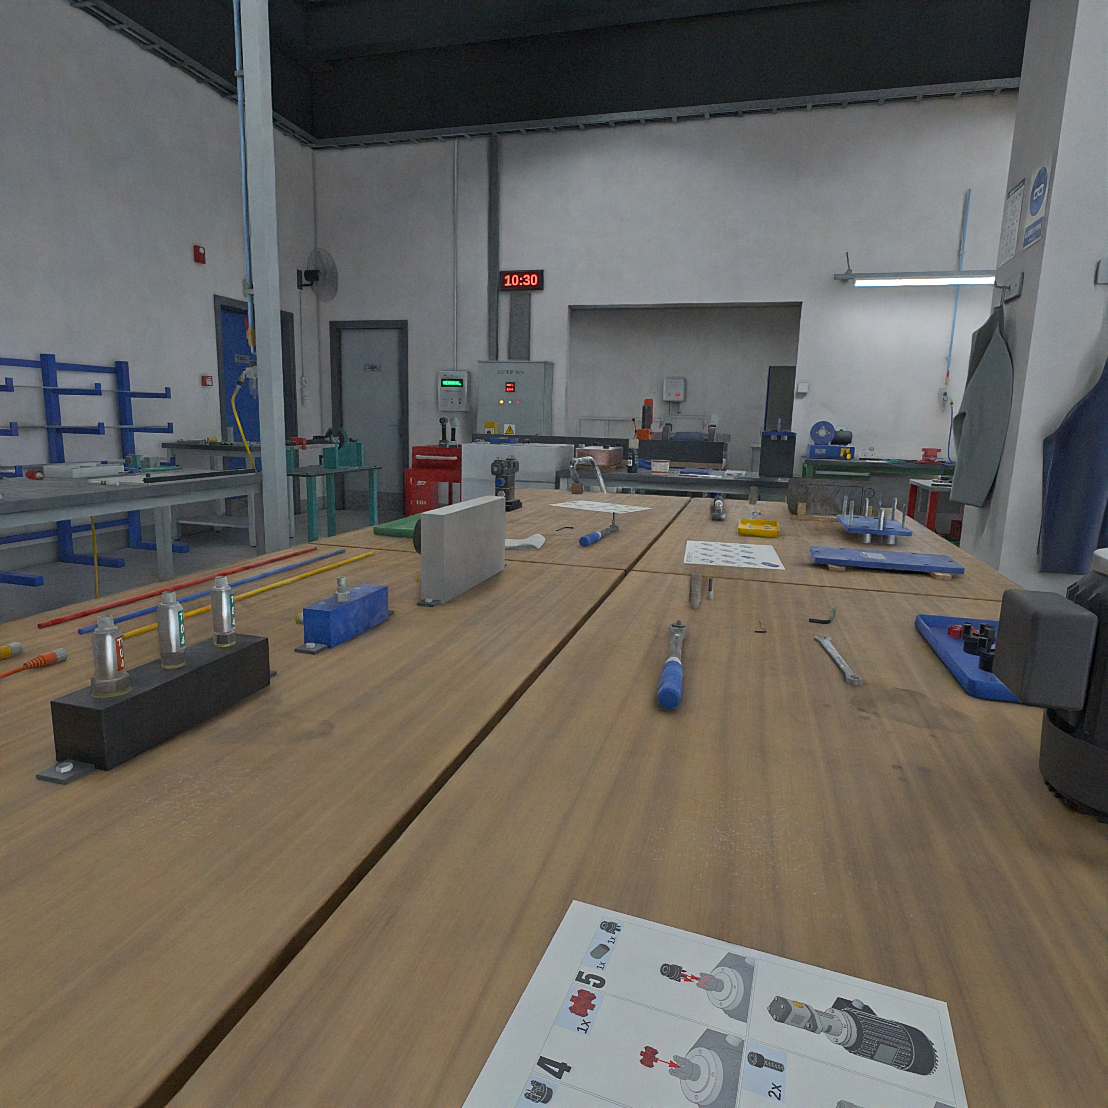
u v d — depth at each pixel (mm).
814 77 6413
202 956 397
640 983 386
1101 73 2474
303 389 7931
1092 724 558
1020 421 2712
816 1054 345
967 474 2989
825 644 977
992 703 796
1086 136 2514
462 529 1206
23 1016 355
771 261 6757
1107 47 2458
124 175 5595
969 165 6202
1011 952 417
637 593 1257
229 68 6568
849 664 913
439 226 7583
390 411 8181
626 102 6876
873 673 882
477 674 842
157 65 5813
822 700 791
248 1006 380
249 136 3085
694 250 6928
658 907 447
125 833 510
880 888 472
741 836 527
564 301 7352
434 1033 352
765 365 10284
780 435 4738
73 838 502
